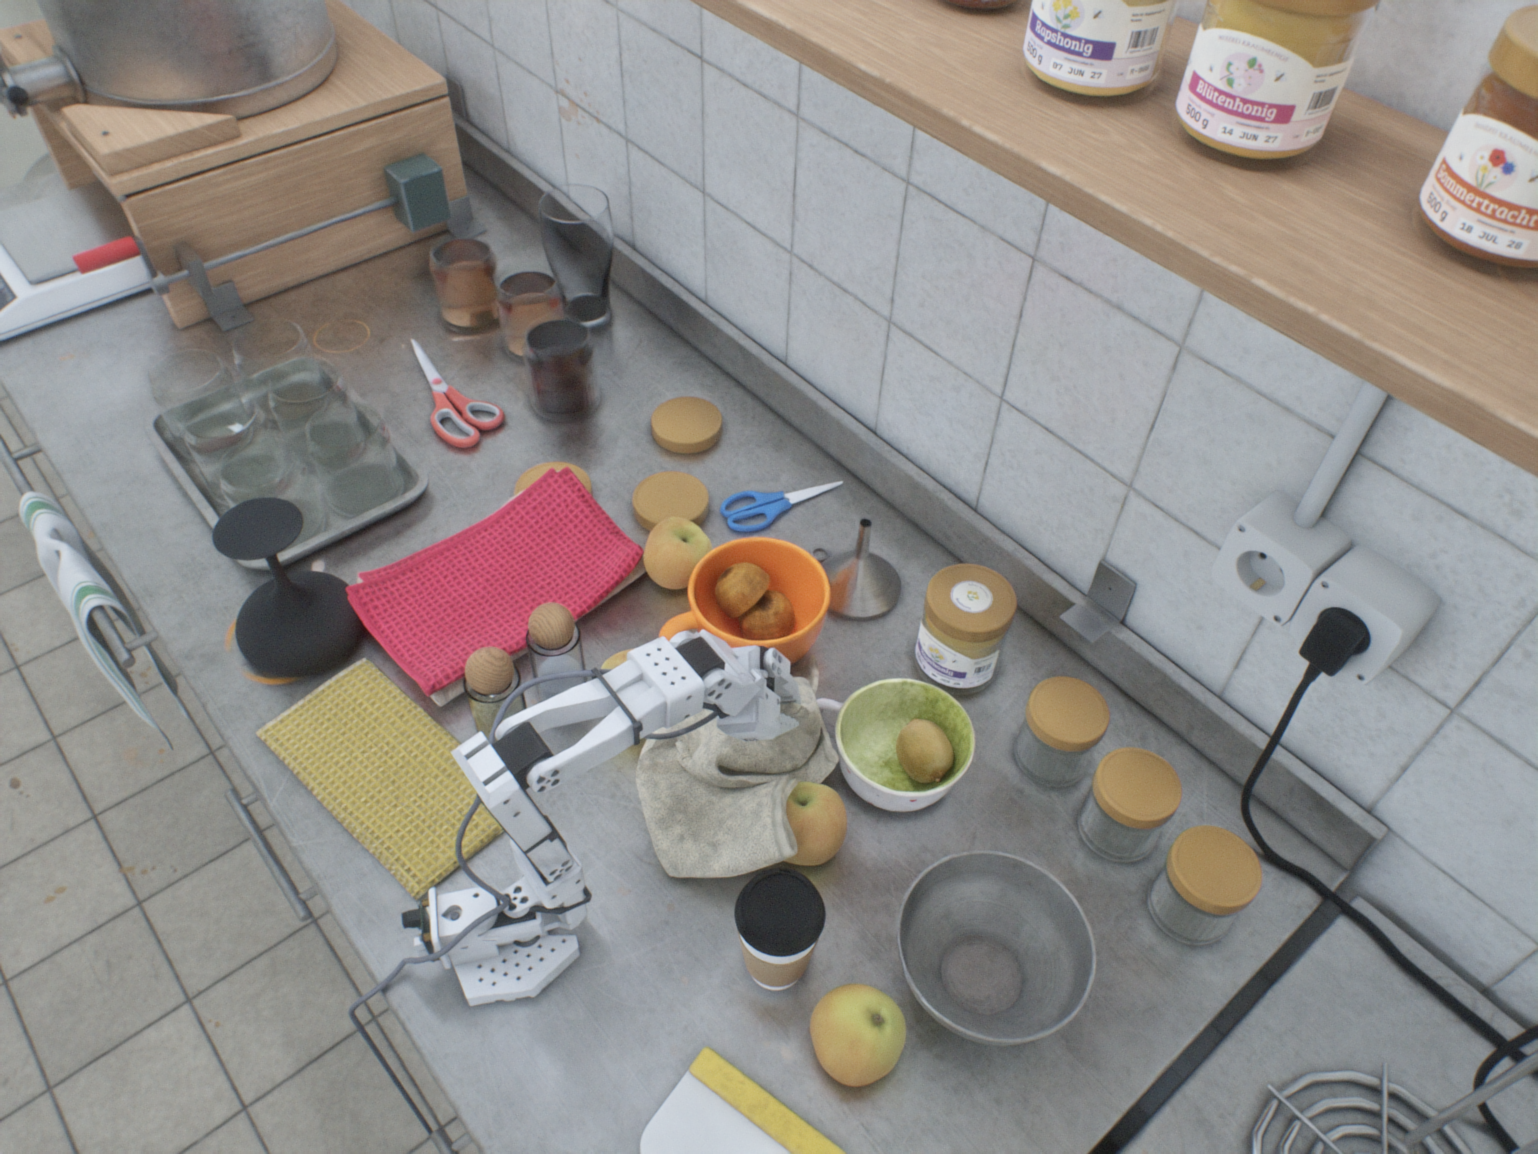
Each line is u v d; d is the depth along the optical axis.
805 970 0.902
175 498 1.219
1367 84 0.679
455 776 1.002
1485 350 0.516
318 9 1.385
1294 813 0.990
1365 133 0.647
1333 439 0.810
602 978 0.893
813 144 1.094
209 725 2.032
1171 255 0.578
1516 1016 0.934
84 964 1.744
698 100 1.203
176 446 1.265
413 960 0.849
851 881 0.953
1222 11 0.579
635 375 1.378
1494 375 0.504
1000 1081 0.851
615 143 1.374
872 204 1.069
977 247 0.991
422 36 1.645
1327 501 0.824
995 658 1.055
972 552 1.172
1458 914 0.930
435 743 1.024
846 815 0.938
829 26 0.716
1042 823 0.995
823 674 1.093
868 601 1.131
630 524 1.215
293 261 1.449
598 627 1.122
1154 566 1.009
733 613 1.082
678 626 1.031
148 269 1.303
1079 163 0.615
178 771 1.969
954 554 1.199
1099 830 0.992
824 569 1.158
